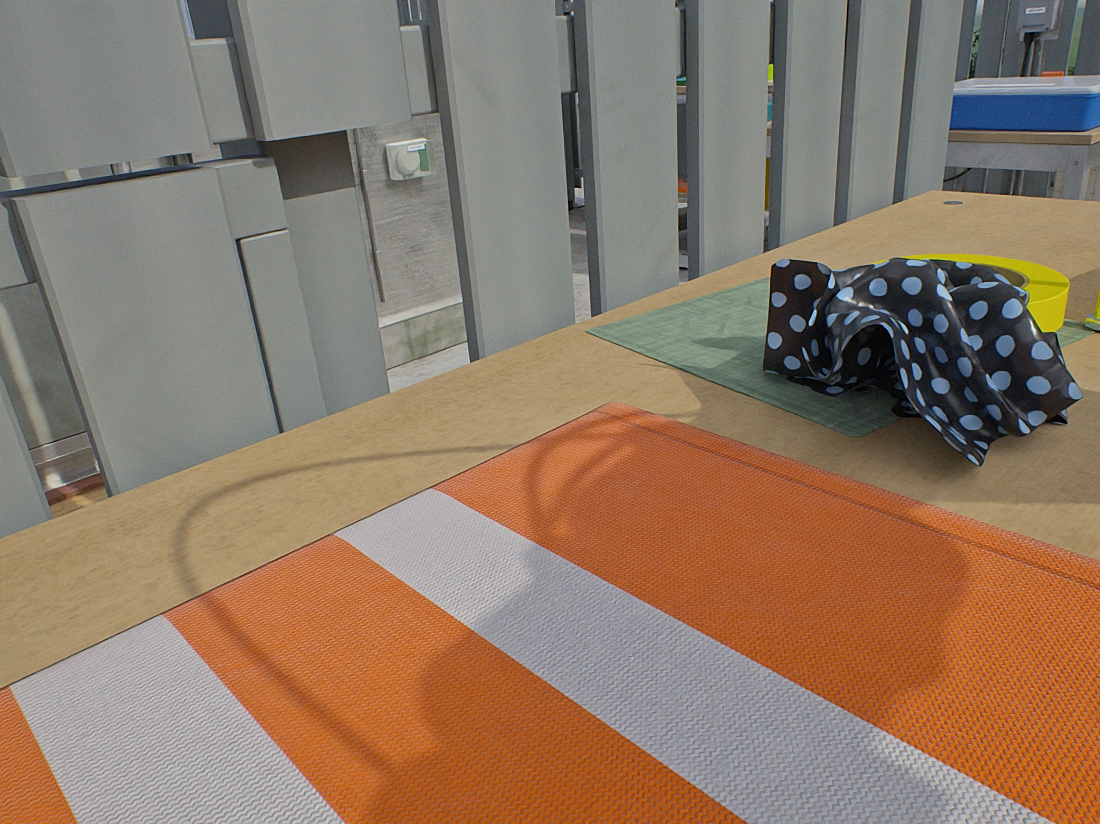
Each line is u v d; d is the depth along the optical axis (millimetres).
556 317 611
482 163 533
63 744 256
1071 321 527
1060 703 241
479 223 543
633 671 266
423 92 513
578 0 564
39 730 263
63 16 364
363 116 470
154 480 442
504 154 543
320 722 256
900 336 370
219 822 226
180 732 257
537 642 282
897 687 251
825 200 820
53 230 382
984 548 310
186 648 294
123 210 399
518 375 519
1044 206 820
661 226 665
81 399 410
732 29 663
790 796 219
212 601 318
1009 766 223
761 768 228
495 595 308
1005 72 3252
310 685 272
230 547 361
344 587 320
